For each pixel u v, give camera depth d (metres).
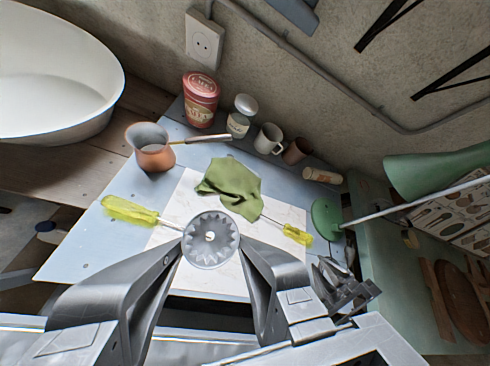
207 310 0.641
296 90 0.439
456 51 0.308
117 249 0.276
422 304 0.504
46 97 0.359
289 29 0.327
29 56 0.348
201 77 0.378
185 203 0.354
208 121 0.442
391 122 0.453
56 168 0.320
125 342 0.052
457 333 0.523
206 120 0.434
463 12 0.264
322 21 0.307
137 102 0.457
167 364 0.268
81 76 0.395
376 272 0.470
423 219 0.629
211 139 0.319
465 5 0.258
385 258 0.516
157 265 0.071
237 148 0.490
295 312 0.056
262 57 0.383
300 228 0.469
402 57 0.332
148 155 0.301
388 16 0.283
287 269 0.068
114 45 0.427
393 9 0.275
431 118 0.435
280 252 0.086
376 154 0.600
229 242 0.119
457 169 0.278
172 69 0.455
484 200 0.578
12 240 0.669
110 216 0.290
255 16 0.319
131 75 0.484
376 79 0.377
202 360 0.289
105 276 0.055
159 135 0.333
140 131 0.306
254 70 0.414
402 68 0.348
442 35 0.292
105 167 0.357
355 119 0.484
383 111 0.444
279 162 0.548
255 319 0.084
